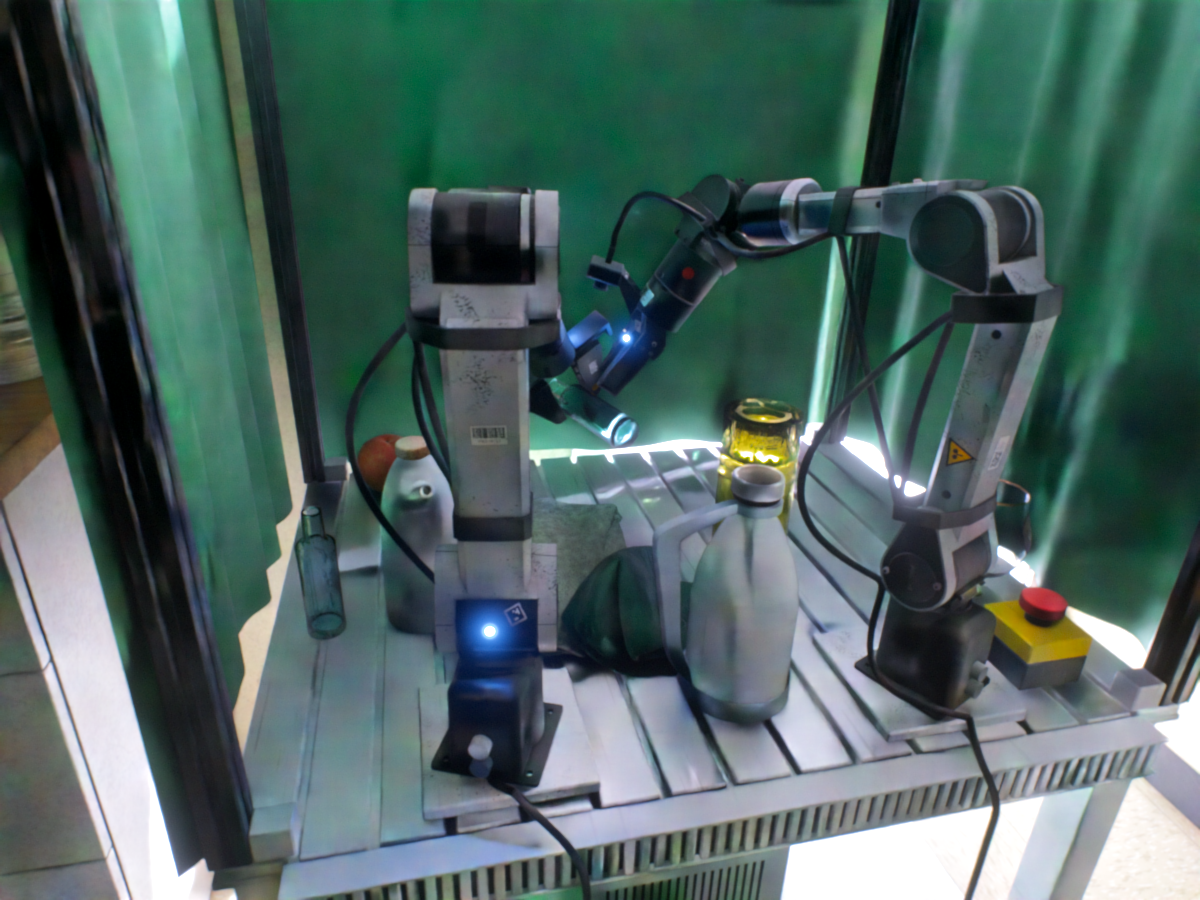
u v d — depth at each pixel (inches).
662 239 43.92
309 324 42.07
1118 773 27.42
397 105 38.72
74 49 13.98
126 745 38.82
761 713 27.04
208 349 27.55
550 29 38.52
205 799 20.45
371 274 41.22
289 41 36.55
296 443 46.99
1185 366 28.54
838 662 29.48
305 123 38.07
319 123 38.02
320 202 39.62
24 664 31.24
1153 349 29.28
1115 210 31.04
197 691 19.05
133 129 21.31
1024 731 27.09
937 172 40.76
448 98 38.45
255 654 52.33
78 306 15.02
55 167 14.24
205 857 21.21
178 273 25.50
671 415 48.87
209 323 27.44
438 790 23.62
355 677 28.86
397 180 40.11
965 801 25.92
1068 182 33.20
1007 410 23.61
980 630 26.35
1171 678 27.71
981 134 37.43
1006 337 22.60
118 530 17.01
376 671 29.89
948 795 25.77
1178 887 51.97
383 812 23.43
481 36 37.79
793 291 47.04
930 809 25.67
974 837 55.22
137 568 17.43
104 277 14.92
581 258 43.43
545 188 41.62
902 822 25.55
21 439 30.91
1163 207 28.21
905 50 40.83
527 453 20.08
